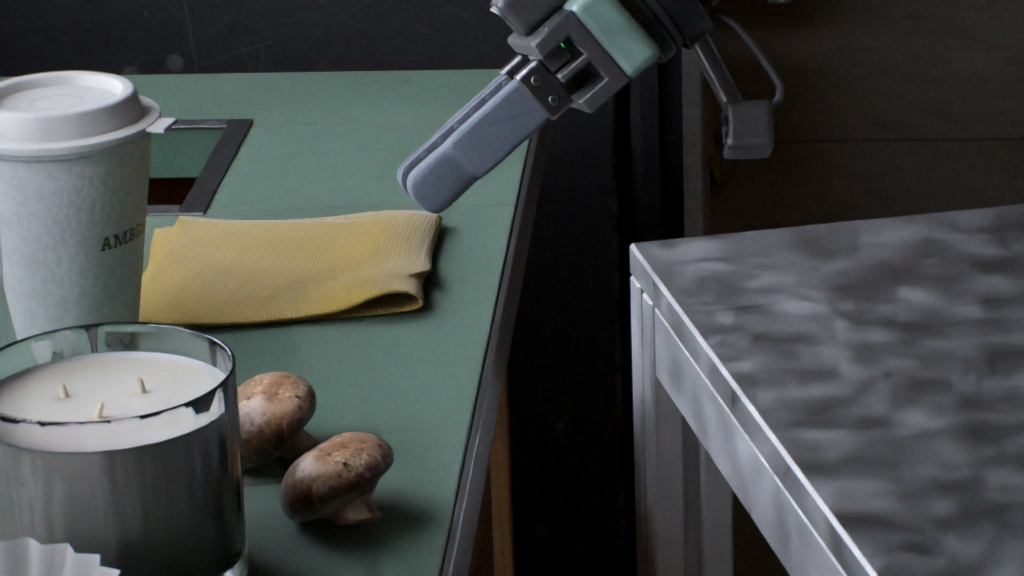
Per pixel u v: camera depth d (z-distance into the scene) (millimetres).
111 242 1270
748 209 4254
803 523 1091
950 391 1155
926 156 4467
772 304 1258
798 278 1288
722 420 1204
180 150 1662
